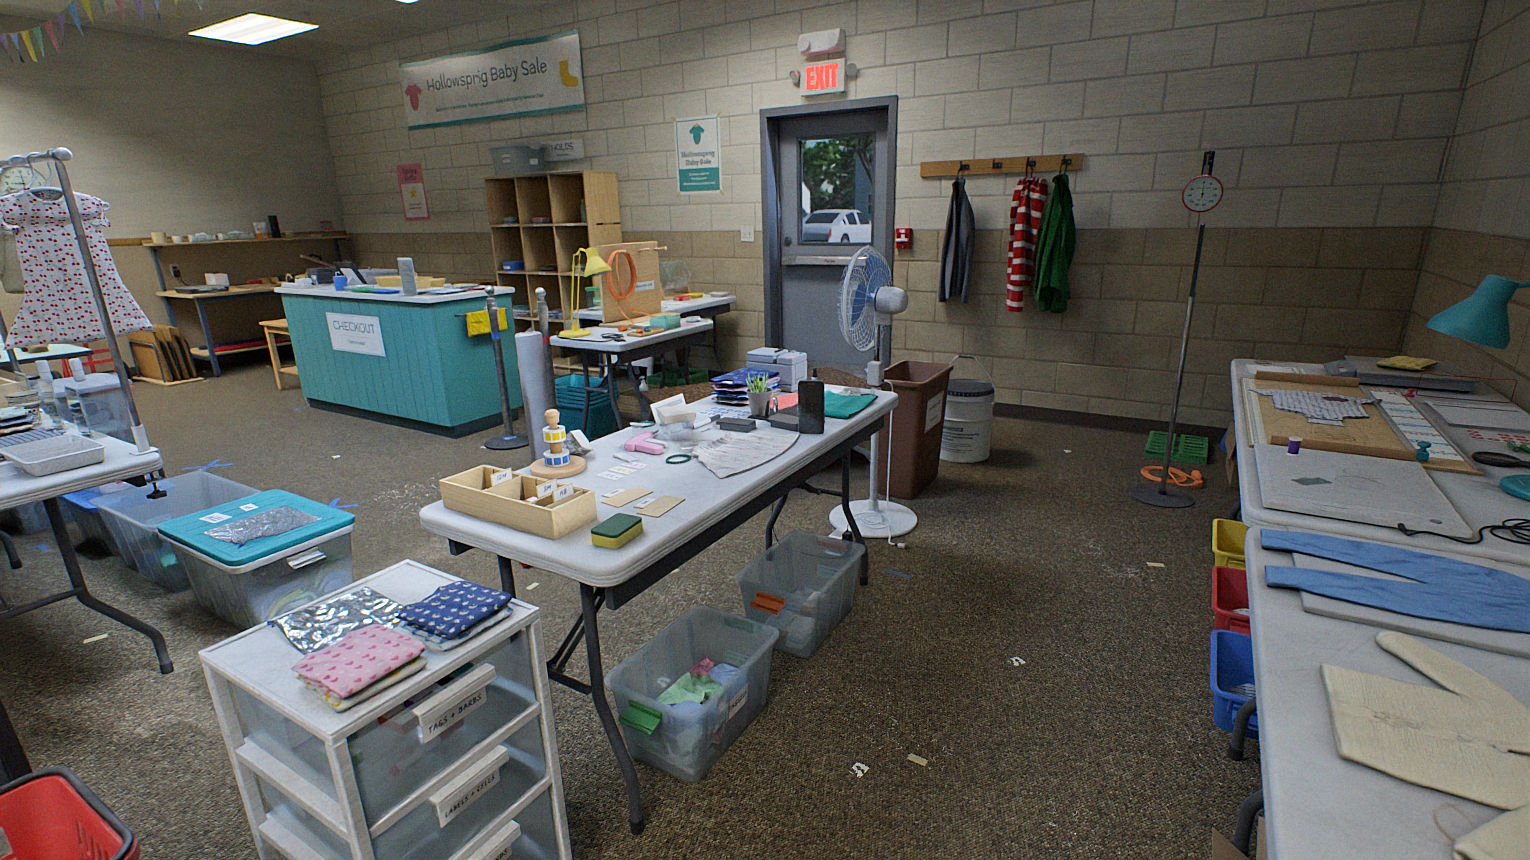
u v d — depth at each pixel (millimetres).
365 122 7429
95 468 1937
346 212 8019
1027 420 4712
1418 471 1648
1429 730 865
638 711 1753
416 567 1477
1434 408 2168
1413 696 925
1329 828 746
